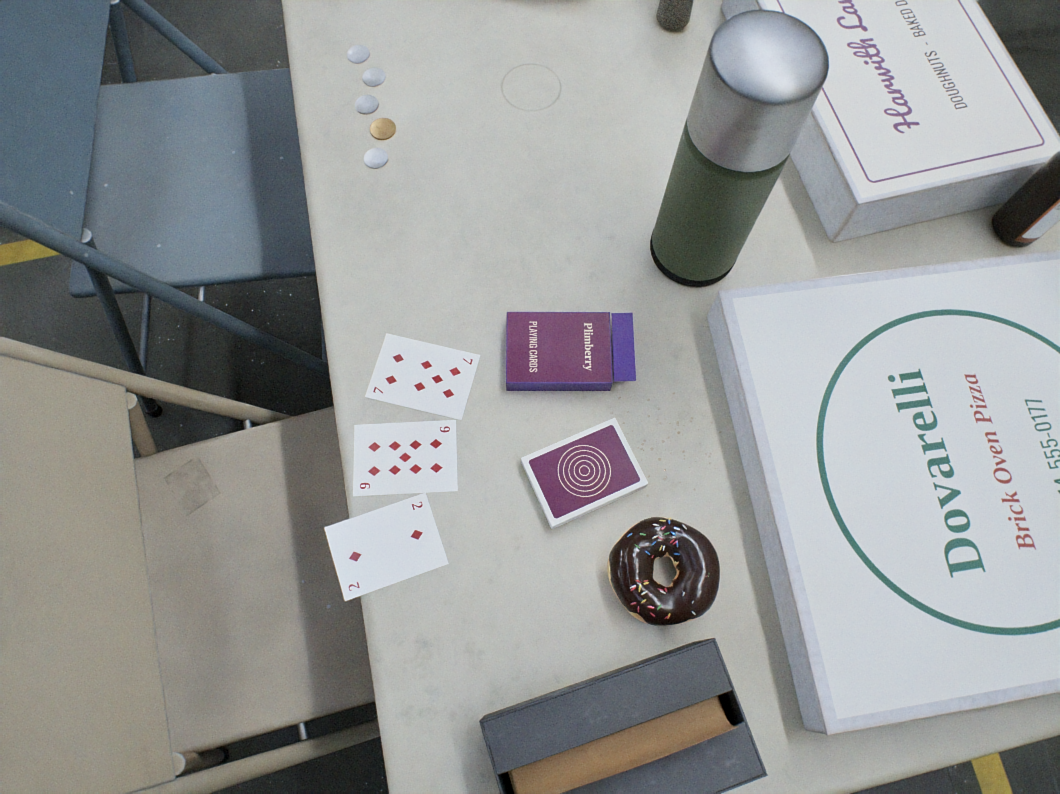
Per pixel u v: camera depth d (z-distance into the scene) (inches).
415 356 27.35
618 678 21.23
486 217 29.36
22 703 23.54
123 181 42.95
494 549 25.12
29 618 24.82
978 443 24.57
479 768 22.90
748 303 26.15
